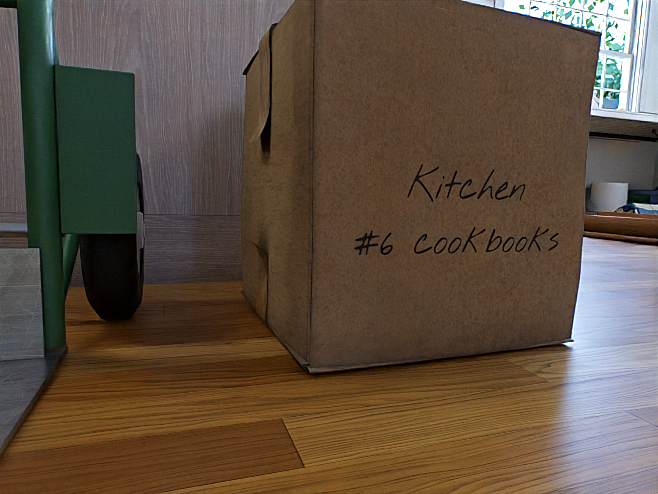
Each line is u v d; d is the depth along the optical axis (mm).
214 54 706
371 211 376
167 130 697
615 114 2916
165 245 716
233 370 383
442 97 385
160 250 715
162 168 702
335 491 231
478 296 423
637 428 305
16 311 370
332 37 344
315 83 345
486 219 417
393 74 366
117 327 490
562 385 372
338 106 354
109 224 397
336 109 353
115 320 507
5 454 254
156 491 227
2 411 290
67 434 277
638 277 920
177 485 232
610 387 371
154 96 686
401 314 397
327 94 349
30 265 369
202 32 697
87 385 346
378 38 357
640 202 3741
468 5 383
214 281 748
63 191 382
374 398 338
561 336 471
